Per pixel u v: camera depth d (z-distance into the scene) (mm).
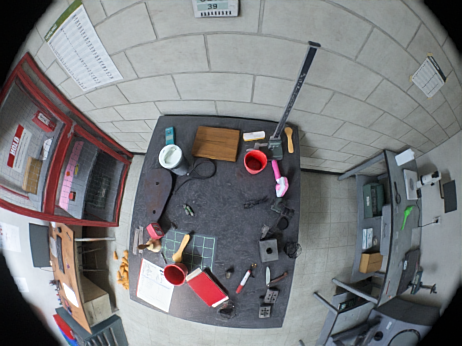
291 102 444
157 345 926
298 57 483
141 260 639
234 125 888
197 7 296
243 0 285
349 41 333
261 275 638
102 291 987
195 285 594
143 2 237
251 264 657
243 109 862
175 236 691
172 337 1031
